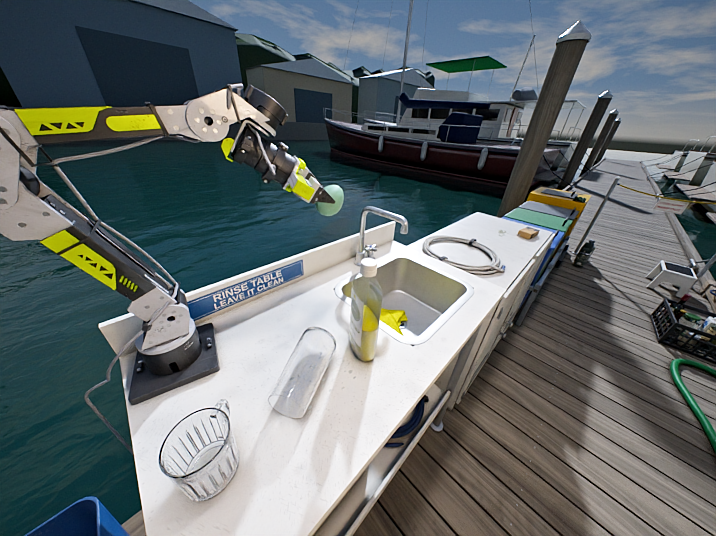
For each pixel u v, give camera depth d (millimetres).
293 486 346
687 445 1218
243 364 511
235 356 527
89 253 333
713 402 1428
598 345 1772
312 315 651
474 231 1467
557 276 2605
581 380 1511
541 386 1461
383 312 874
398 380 498
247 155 408
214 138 363
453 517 949
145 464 359
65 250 316
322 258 822
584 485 1057
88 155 341
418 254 993
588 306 2177
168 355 447
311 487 346
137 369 465
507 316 1334
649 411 1361
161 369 456
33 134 264
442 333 618
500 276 1027
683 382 1536
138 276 379
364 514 719
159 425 404
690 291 2480
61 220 307
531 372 1544
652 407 1382
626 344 1794
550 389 1447
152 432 395
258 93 386
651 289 2475
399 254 984
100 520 516
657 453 1180
